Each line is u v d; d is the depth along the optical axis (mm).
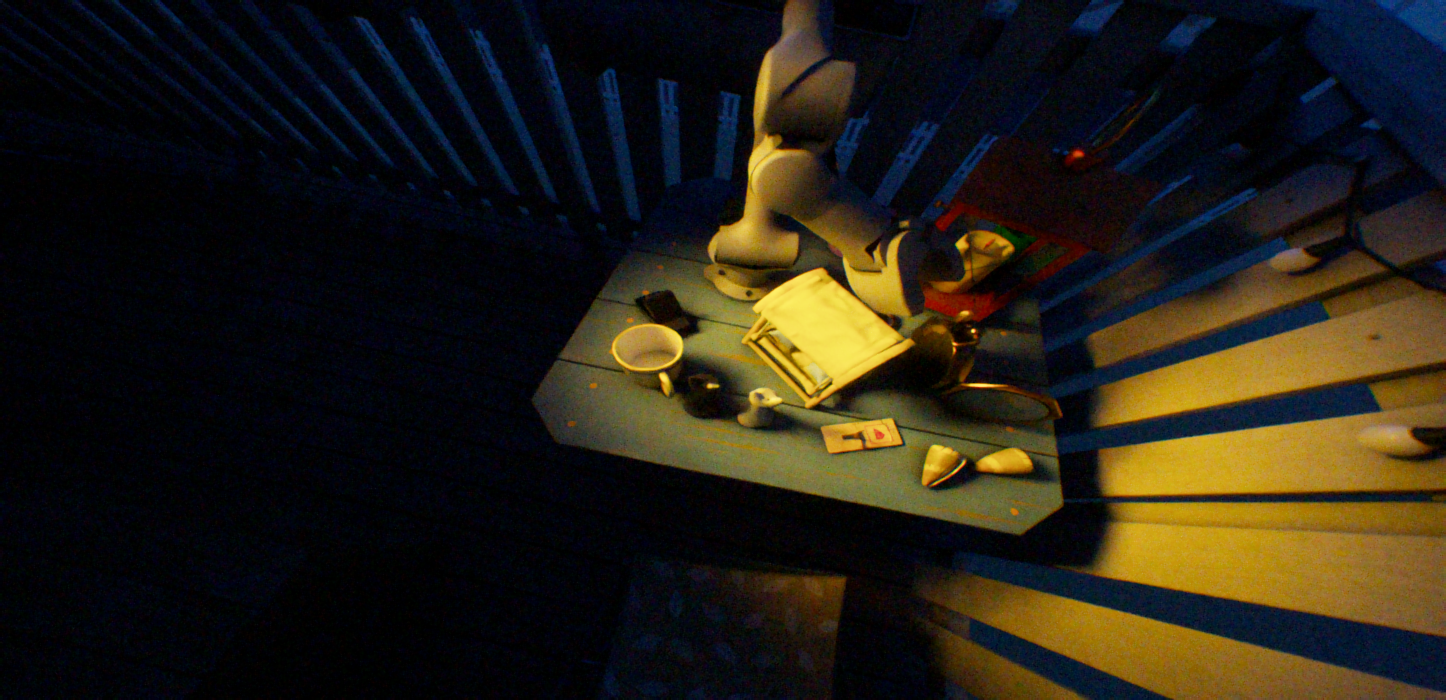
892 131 920
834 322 475
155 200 1525
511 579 1010
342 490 1078
